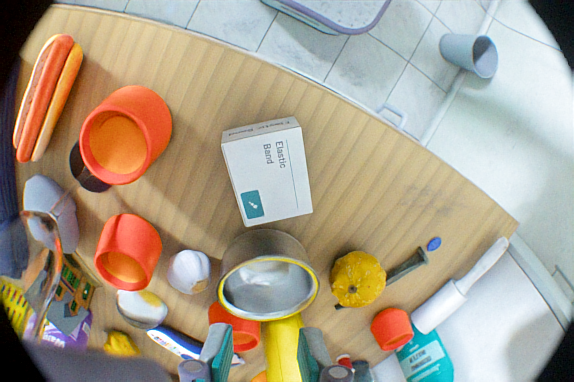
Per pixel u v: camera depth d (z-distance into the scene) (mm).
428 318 407
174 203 254
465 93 1068
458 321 451
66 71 136
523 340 294
